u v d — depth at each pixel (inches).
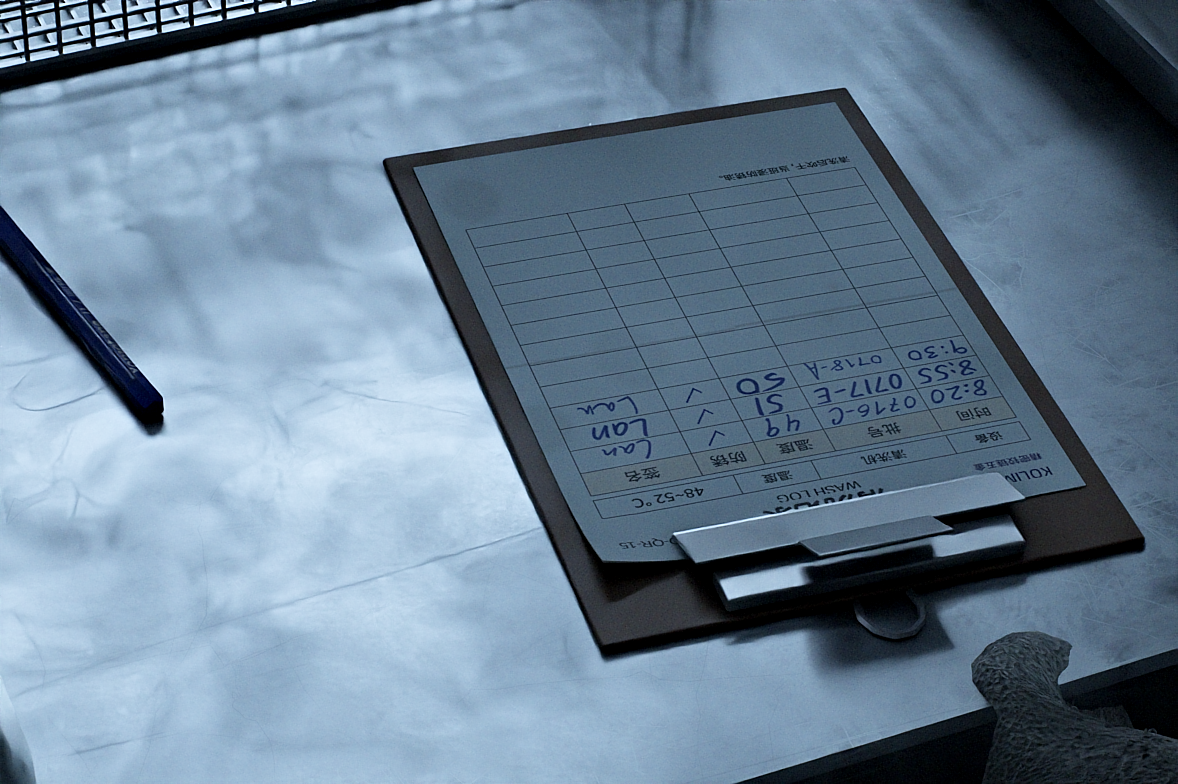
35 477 36.11
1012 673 33.36
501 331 38.21
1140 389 37.83
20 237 39.29
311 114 42.08
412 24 43.90
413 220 40.02
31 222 40.04
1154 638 34.38
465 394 37.48
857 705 33.49
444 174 40.78
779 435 36.77
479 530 35.57
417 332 38.40
